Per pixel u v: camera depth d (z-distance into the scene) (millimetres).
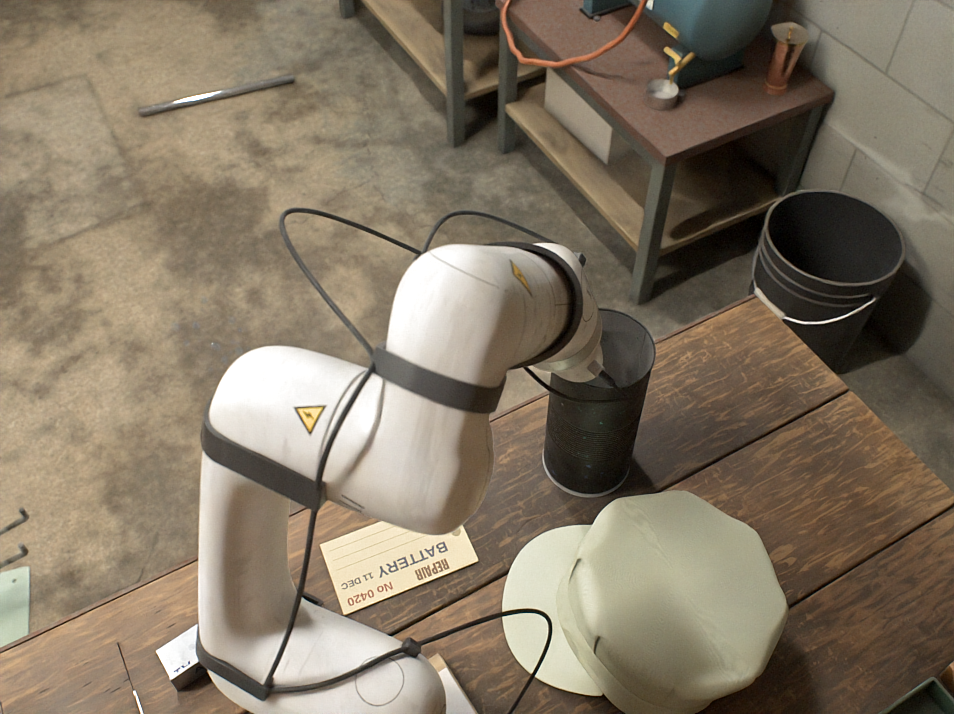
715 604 860
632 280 2396
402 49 3170
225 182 2727
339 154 2811
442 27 2933
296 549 990
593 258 2536
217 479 548
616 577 866
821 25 2160
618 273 2500
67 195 2687
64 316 2391
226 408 532
